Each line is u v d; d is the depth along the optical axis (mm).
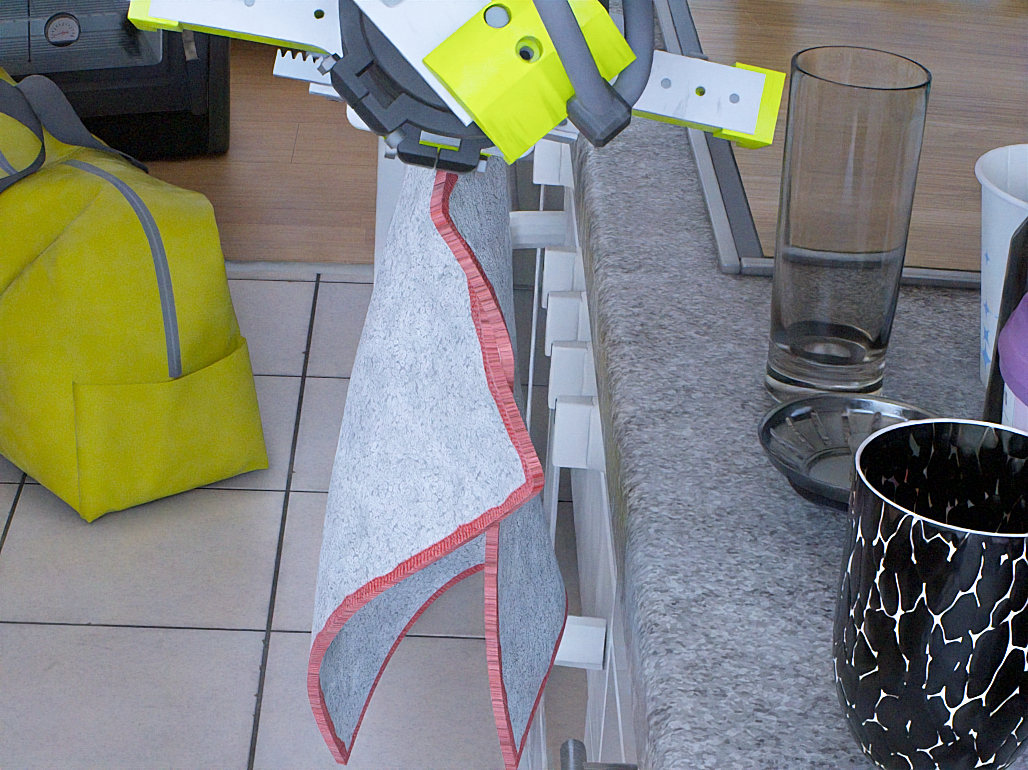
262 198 3393
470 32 540
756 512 848
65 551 2508
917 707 672
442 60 541
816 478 845
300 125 3669
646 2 565
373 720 2270
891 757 691
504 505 749
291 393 2852
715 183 1112
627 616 824
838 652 691
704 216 1091
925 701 669
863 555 664
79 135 2599
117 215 2446
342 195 3416
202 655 2350
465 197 716
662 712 738
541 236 1609
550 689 1751
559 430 1130
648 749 736
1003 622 651
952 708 668
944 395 942
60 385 2507
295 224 3312
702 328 982
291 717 2267
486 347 734
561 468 1697
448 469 768
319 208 3369
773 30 1336
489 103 541
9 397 2526
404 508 784
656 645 770
